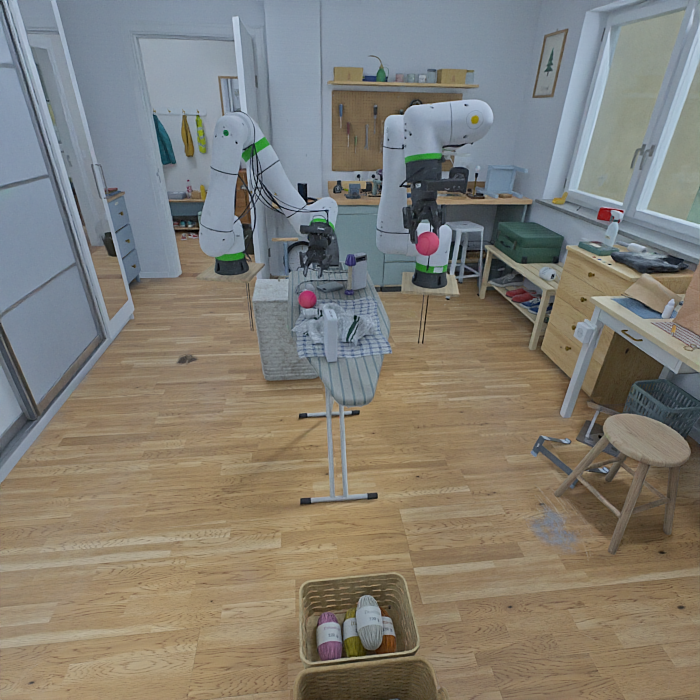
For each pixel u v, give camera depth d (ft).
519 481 6.697
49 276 7.923
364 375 4.033
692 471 6.952
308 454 7.140
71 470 6.735
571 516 6.131
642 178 9.225
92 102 11.788
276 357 8.757
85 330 9.154
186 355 9.918
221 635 4.667
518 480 6.715
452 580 5.261
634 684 4.332
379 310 5.354
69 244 8.654
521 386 9.033
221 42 16.981
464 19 11.787
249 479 6.636
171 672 4.353
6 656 4.453
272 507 6.178
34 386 7.357
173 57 17.050
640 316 6.403
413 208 3.932
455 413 8.183
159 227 13.560
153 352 10.013
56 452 7.078
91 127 12.075
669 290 7.039
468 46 12.111
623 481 6.735
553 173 11.822
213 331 11.006
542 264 11.098
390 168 5.194
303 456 7.097
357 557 5.510
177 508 6.133
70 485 6.469
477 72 12.455
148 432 7.552
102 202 9.816
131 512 6.059
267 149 5.511
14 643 4.562
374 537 5.772
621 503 6.352
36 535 5.709
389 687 4.062
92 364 9.417
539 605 5.012
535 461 7.089
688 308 6.002
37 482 6.509
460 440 7.511
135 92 11.751
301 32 11.371
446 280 6.005
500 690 4.267
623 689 4.292
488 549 5.644
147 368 9.397
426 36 11.884
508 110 13.048
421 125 3.650
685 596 5.137
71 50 11.180
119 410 8.083
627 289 6.780
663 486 6.659
